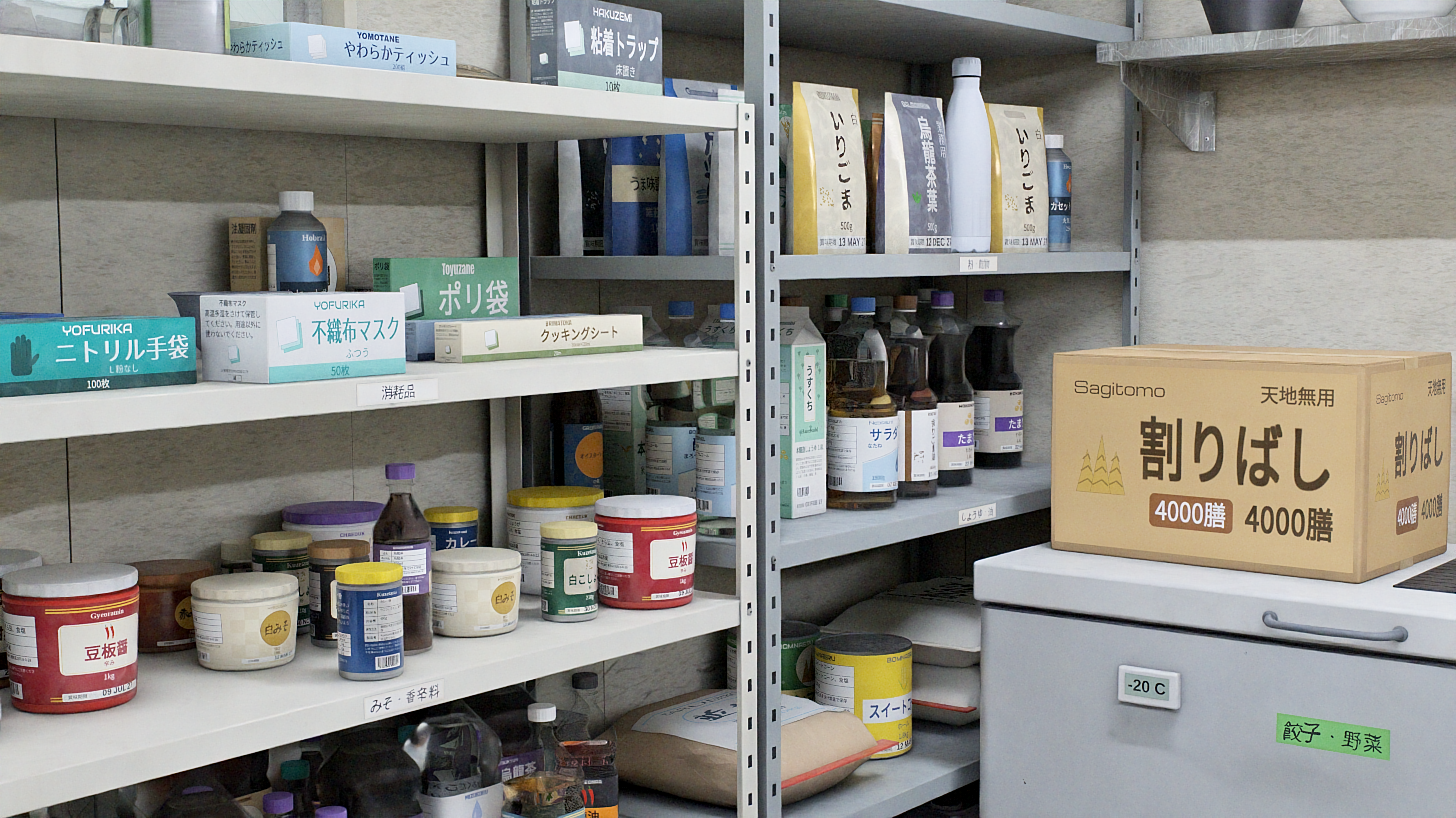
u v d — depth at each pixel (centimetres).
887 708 288.2
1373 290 301.8
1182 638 255.1
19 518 209.3
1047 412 340.0
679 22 280.3
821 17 275.2
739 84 308.0
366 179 246.5
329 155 241.4
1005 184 300.4
